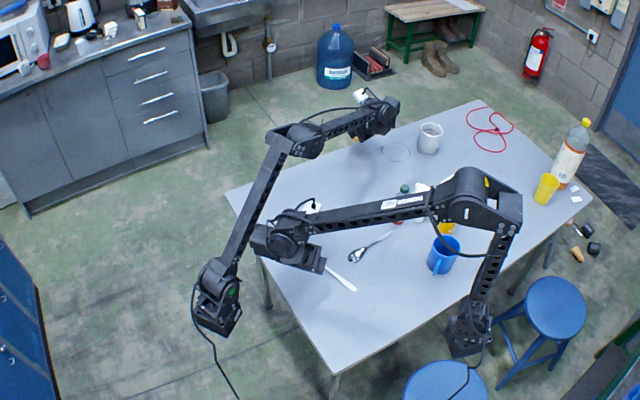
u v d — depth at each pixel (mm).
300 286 1166
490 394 1603
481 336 907
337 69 2988
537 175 1501
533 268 2072
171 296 1922
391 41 3526
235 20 2371
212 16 2242
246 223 956
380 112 1297
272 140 944
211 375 1661
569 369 1649
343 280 1176
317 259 1050
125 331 1767
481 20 3610
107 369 1620
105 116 2088
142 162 2502
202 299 1011
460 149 1584
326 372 1699
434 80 3295
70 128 2001
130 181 2439
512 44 3405
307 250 1040
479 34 3708
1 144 1780
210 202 2345
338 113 2934
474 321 892
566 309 1411
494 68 3517
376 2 3231
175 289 1951
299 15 2969
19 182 1985
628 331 1449
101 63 1900
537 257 1719
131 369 1638
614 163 2702
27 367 1264
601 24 2494
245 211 959
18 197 2036
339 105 3000
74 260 2017
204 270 977
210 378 1651
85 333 1731
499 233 715
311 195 1401
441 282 1180
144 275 1992
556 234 1923
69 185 2284
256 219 975
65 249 2061
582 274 2032
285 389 1638
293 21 2980
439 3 3421
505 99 3172
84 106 1974
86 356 1648
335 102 3024
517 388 1612
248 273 2038
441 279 1187
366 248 1244
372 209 789
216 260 975
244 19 2417
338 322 1091
